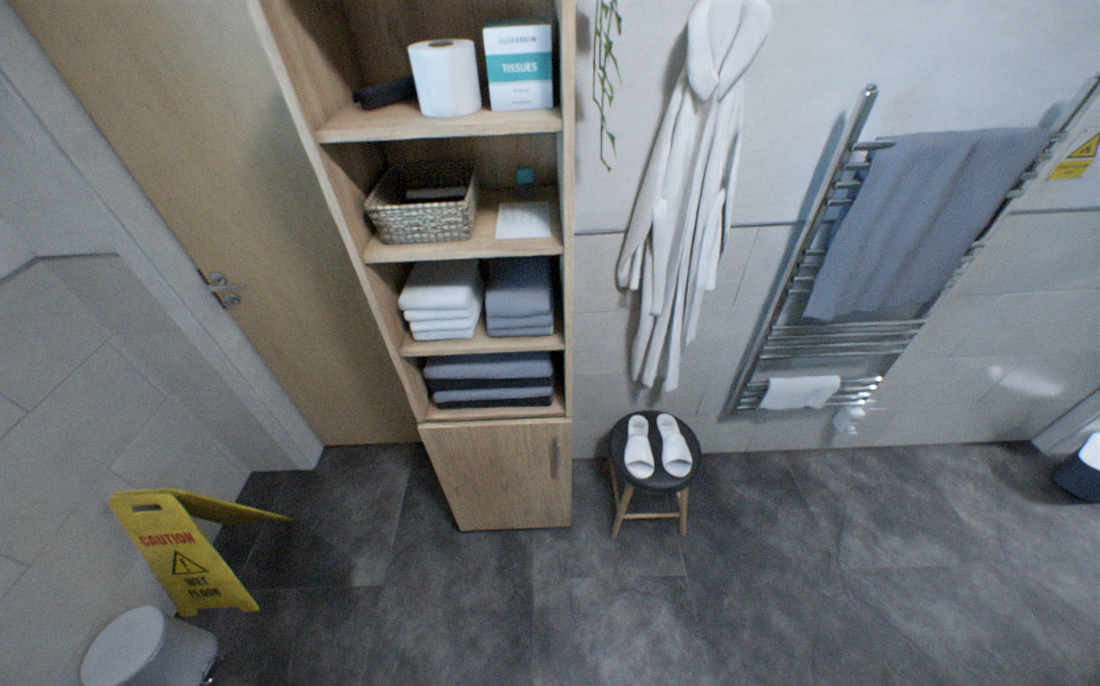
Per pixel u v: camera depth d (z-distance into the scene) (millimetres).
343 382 1817
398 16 851
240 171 1198
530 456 1353
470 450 1322
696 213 1129
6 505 1135
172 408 1644
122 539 1433
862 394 1597
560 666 1453
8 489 1140
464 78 711
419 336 1075
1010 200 1078
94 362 1370
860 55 940
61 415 1271
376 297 941
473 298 1082
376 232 945
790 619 1525
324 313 1556
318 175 747
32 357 1206
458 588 1643
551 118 712
